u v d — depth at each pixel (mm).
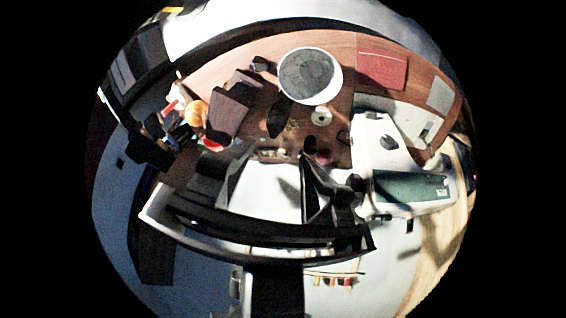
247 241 63
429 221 206
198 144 552
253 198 588
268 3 111
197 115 344
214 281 361
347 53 158
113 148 256
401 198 130
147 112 554
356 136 257
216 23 160
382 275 227
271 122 235
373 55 132
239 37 558
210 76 268
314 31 135
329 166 567
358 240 64
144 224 304
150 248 284
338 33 123
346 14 100
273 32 518
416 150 285
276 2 108
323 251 350
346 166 530
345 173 540
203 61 743
